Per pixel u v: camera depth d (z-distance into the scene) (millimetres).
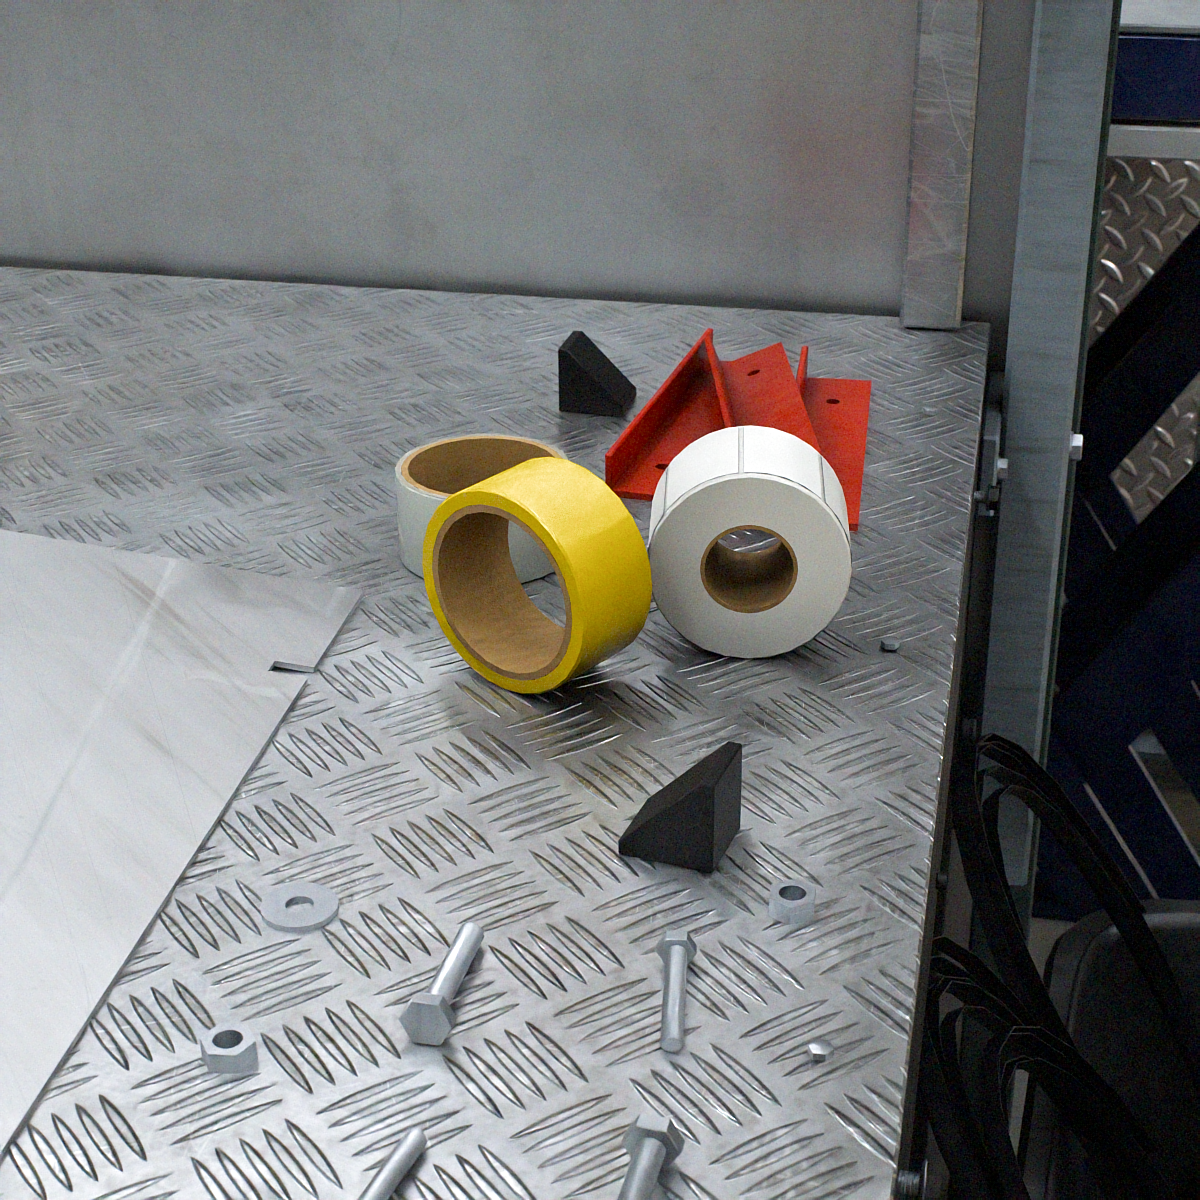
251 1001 761
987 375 1460
